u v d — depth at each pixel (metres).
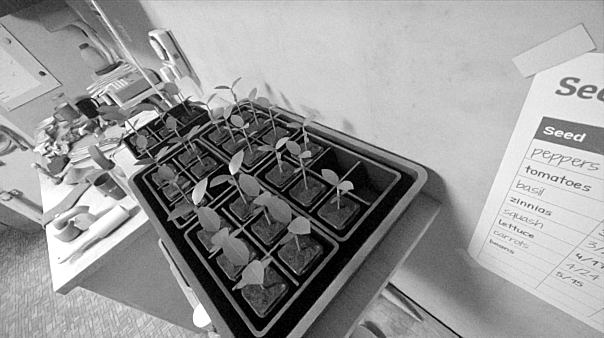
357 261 0.227
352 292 0.262
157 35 0.573
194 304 0.714
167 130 0.486
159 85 0.985
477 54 0.181
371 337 0.551
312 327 0.240
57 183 1.109
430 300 0.527
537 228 0.237
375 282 0.264
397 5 0.198
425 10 0.187
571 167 0.185
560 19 0.142
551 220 0.222
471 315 0.442
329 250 0.263
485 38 0.172
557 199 0.207
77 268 0.762
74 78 1.710
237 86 0.520
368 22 0.225
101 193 0.979
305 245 0.250
